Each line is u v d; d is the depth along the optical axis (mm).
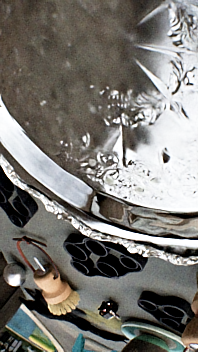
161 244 211
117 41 143
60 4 142
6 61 191
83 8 138
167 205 204
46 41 164
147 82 152
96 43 150
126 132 182
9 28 169
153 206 212
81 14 141
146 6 122
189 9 113
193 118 152
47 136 221
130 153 191
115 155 199
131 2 124
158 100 156
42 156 238
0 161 245
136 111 168
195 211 194
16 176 250
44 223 318
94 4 134
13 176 250
